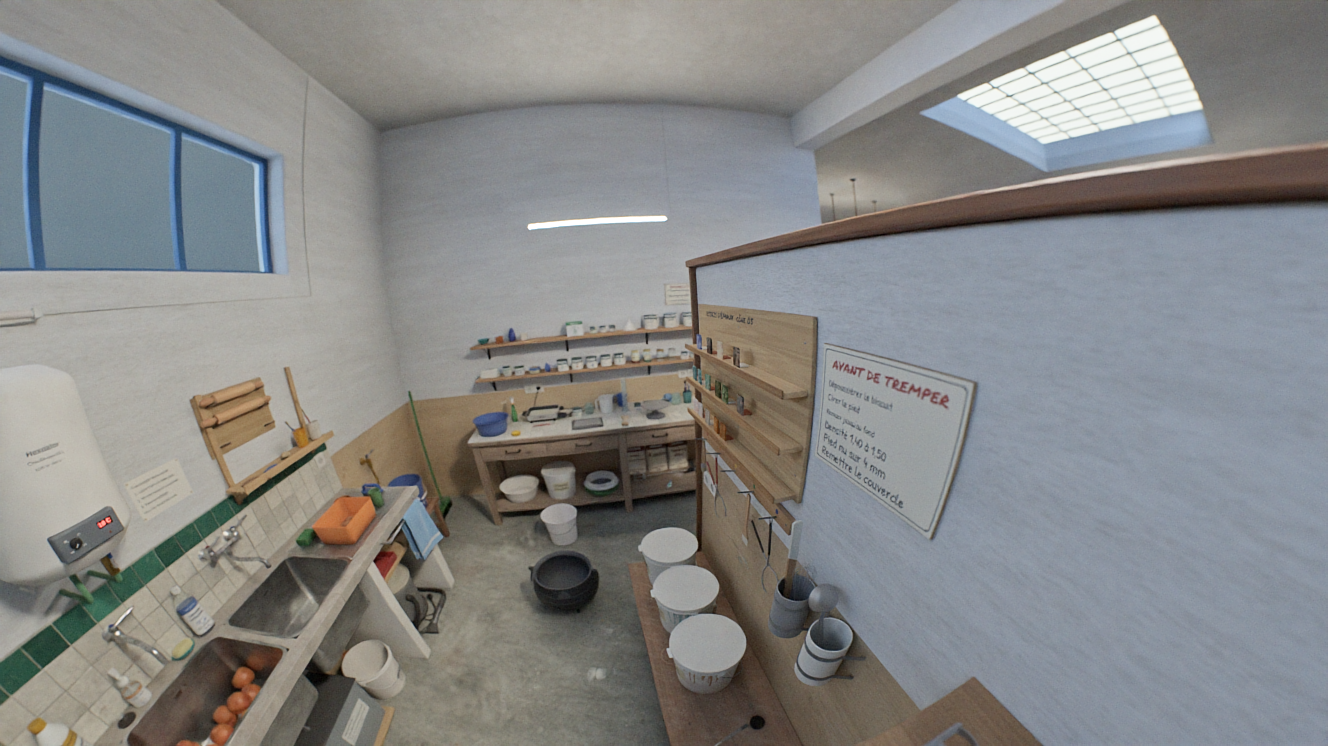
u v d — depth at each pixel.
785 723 0.869
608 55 1.867
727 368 1.131
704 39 1.702
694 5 1.366
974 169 3.315
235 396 1.066
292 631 0.954
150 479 0.625
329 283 1.877
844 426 0.696
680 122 2.740
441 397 3.037
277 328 1.404
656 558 1.607
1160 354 0.152
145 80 0.424
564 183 2.749
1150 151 1.430
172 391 0.768
